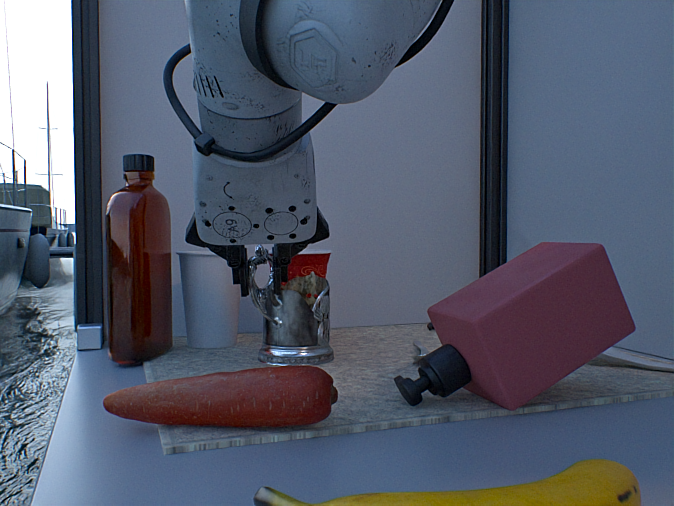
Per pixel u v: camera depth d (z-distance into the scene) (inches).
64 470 14.21
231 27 14.79
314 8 13.28
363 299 35.62
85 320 29.68
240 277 22.53
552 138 33.31
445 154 37.00
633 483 10.75
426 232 36.78
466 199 37.58
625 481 10.60
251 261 23.00
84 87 29.53
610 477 10.52
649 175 27.34
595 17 30.23
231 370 23.70
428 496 9.59
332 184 34.74
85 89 29.54
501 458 14.93
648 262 27.46
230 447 15.72
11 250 240.62
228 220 20.13
